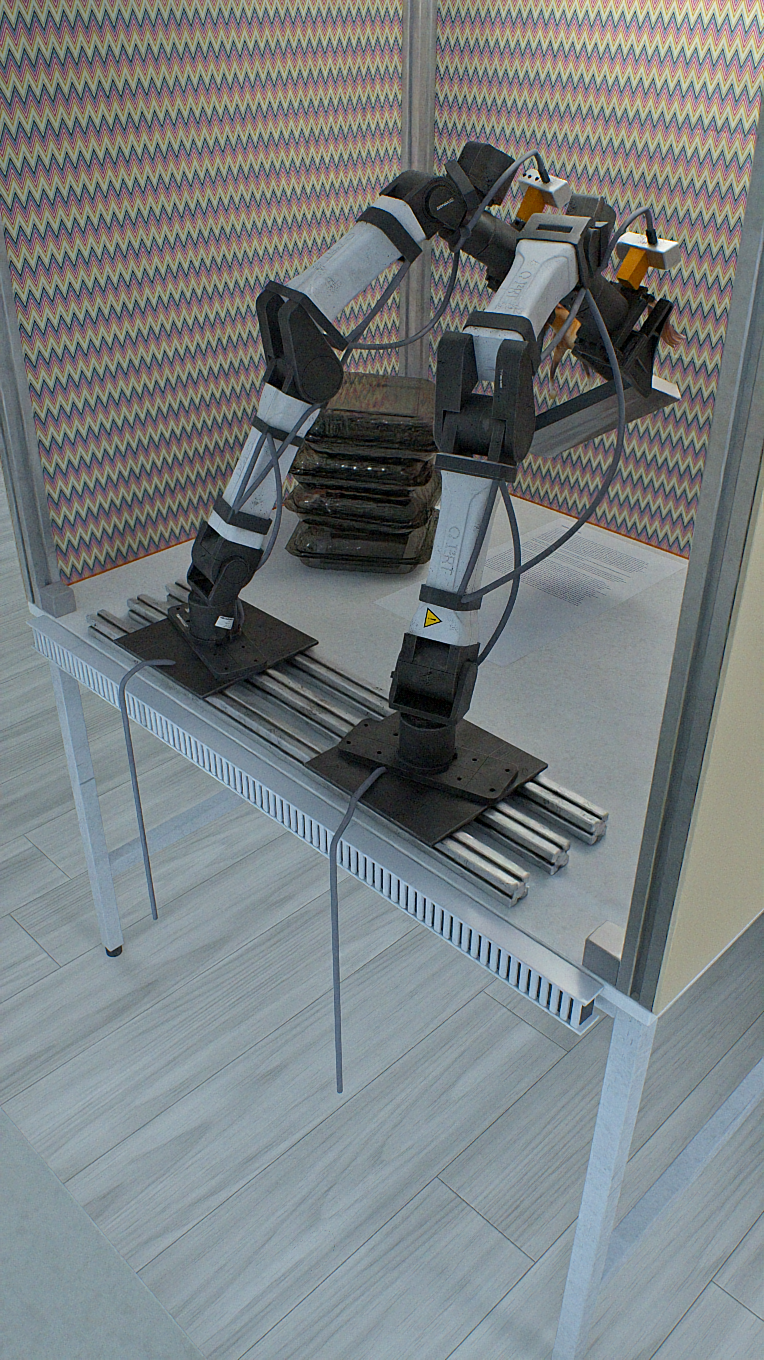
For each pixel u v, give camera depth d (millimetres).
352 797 1161
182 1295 1488
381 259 1306
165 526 1769
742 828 944
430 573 1156
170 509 1763
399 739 1215
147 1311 637
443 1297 1489
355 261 1290
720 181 1489
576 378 1788
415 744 1190
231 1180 1638
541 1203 1609
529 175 1393
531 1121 1728
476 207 1346
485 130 1728
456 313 1916
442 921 1116
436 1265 1528
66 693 1706
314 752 1273
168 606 1624
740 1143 1693
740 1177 1643
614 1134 1107
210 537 1406
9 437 1472
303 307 1260
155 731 1420
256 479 1343
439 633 1156
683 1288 1498
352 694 1382
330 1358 1418
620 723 1371
